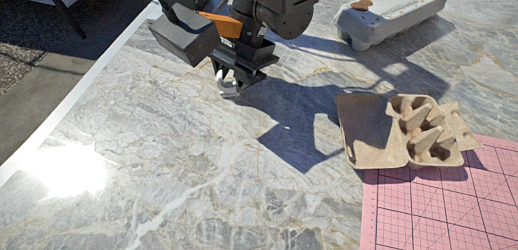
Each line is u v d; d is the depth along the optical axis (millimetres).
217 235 301
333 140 378
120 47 489
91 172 339
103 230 297
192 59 251
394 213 317
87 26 1693
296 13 271
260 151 365
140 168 345
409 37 527
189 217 311
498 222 312
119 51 478
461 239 299
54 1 1385
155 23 255
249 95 421
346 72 458
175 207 317
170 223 306
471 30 551
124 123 385
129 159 352
